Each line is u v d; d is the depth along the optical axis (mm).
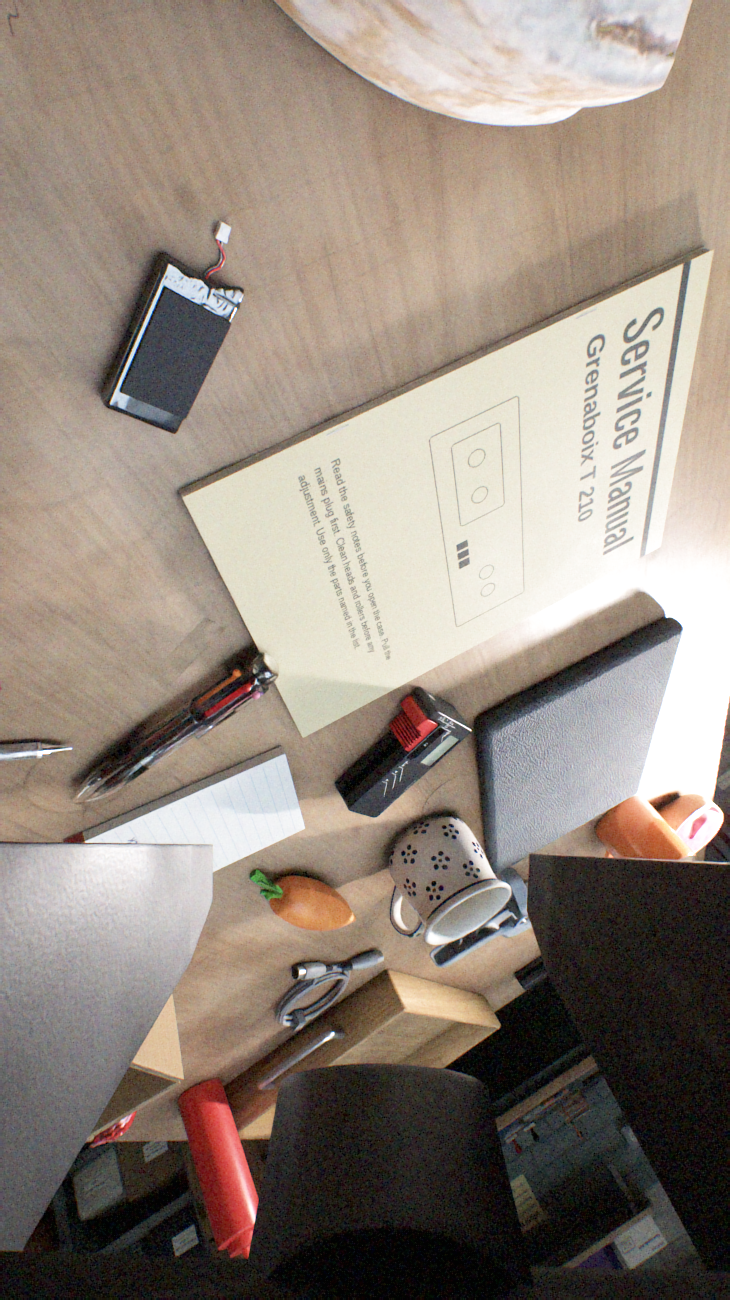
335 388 328
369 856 667
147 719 415
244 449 328
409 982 939
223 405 309
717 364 434
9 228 235
